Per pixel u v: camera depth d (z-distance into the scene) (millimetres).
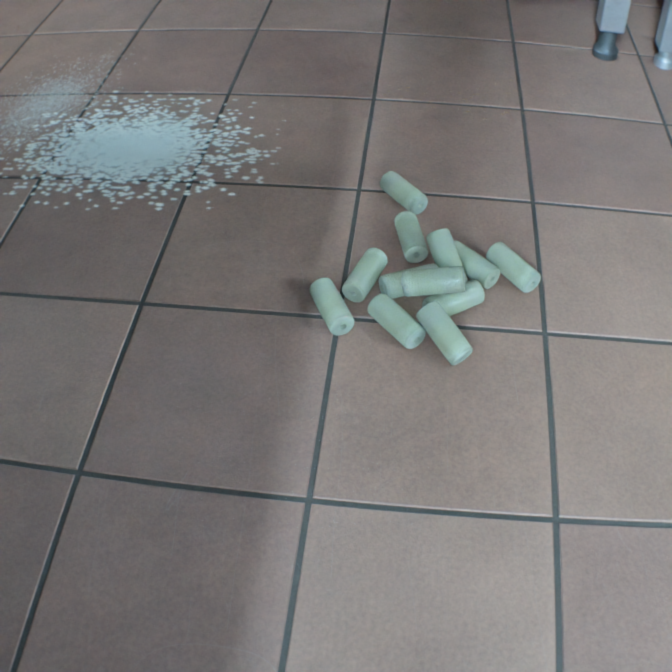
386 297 743
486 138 963
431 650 537
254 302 777
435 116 999
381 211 868
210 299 782
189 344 742
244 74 1086
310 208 874
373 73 1079
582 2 1254
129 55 1145
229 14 1229
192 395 700
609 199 879
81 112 1039
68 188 917
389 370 715
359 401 692
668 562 574
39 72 1127
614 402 683
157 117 1014
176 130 990
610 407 679
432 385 702
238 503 625
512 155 938
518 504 617
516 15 1211
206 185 909
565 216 858
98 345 744
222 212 874
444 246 767
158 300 783
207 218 868
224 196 894
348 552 593
